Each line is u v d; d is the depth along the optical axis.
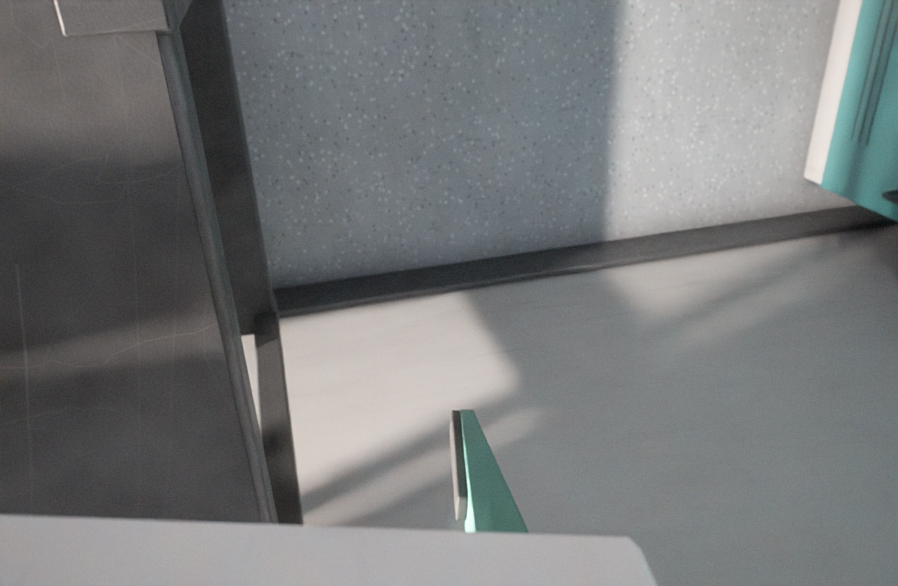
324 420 0.839
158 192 0.209
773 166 1.250
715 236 1.231
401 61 1.010
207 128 0.776
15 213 0.202
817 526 0.669
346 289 1.106
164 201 0.211
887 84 1.054
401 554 0.069
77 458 0.243
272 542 0.070
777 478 0.727
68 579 0.064
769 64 1.158
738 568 0.631
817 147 1.232
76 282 0.215
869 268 1.130
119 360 0.230
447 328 1.015
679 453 0.766
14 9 0.180
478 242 1.172
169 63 0.196
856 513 0.682
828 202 1.317
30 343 0.220
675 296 1.073
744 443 0.776
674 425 0.807
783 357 0.919
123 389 0.235
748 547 0.651
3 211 0.201
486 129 1.087
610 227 1.223
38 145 0.196
